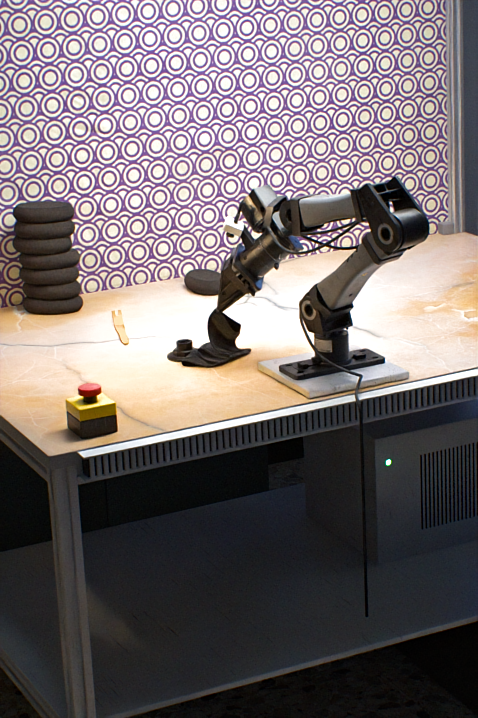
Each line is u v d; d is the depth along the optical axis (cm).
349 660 395.7
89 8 384.8
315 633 357.1
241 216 413.3
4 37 378.3
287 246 339.0
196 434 313.0
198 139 403.7
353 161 422.5
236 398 328.9
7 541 425.7
